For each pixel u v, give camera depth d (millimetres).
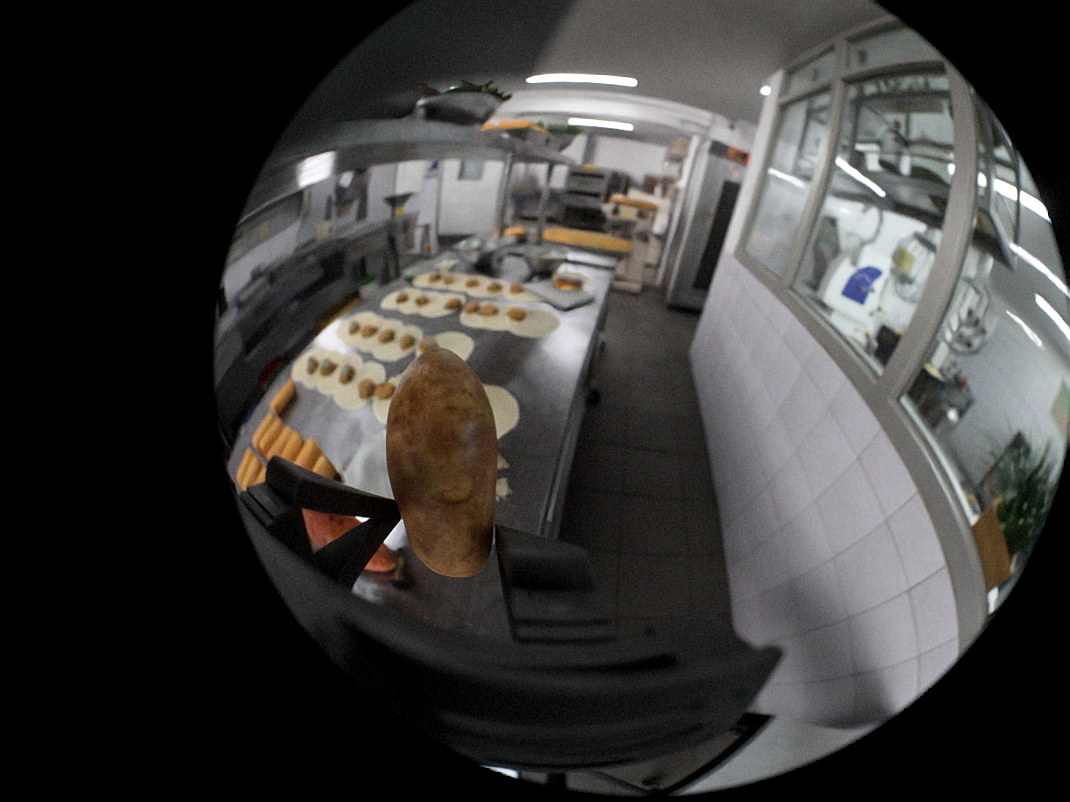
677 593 896
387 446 77
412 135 178
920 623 143
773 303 1175
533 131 532
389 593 152
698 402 1954
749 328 1387
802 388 886
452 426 83
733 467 1261
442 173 2609
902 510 367
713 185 2328
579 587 51
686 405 1902
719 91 1703
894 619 219
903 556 305
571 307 857
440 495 73
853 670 202
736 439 1302
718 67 1223
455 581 218
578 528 1068
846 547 487
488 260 988
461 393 91
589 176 5985
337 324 496
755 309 1348
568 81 1908
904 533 334
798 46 586
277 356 662
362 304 611
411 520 69
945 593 136
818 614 447
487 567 253
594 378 1918
